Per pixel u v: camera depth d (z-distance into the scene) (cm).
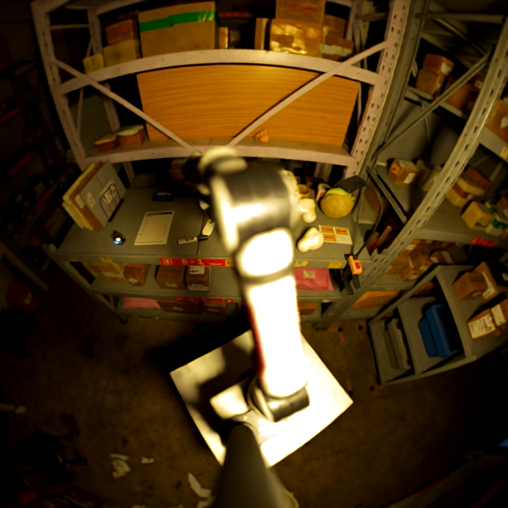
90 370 122.3
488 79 19.9
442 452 80.6
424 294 131.4
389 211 138.8
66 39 123.5
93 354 130.2
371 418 110.8
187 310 131.6
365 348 144.0
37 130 123.6
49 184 157.1
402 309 108.3
